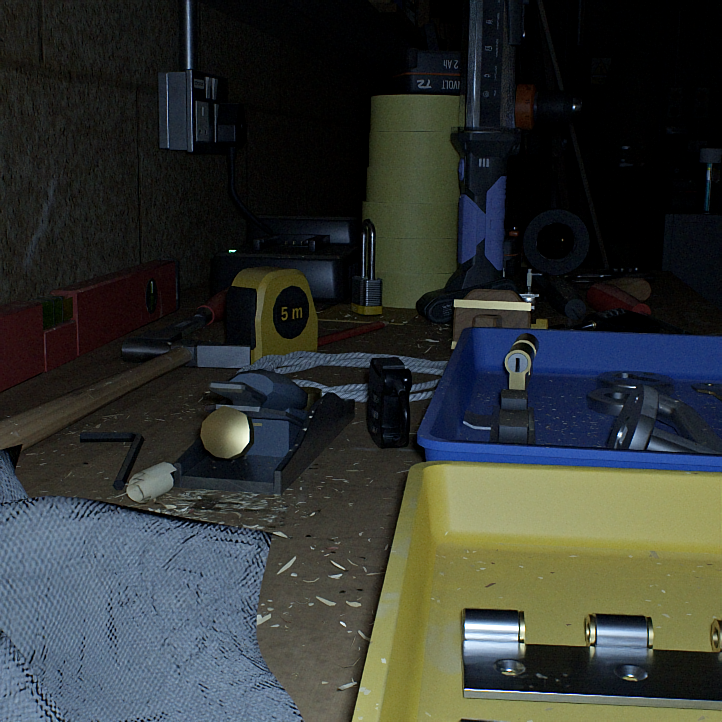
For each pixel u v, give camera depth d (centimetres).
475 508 44.8
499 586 40.5
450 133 112.0
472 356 78.6
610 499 44.2
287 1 131.0
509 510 44.7
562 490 44.4
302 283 86.0
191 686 30.5
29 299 80.9
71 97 94.1
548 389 74.8
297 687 33.3
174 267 109.2
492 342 80.3
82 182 97.2
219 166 141.3
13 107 83.5
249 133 156.2
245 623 33.4
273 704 29.9
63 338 82.3
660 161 873.4
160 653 31.2
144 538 34.0
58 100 91.5
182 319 98.2
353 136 253.0
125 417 66.6
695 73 858.0
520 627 34.8
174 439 61.7
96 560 33.4
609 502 44.2
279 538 46.1
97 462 56.9
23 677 27.3
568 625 37.2
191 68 121.3
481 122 102.3
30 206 87.1
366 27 196.9
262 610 38.8
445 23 422.3
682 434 59.3
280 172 177.4
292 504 50.6
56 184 91.8
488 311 85.8
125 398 71.7
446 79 123.3
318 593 40.4
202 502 50.7
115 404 70.0
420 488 41.7
